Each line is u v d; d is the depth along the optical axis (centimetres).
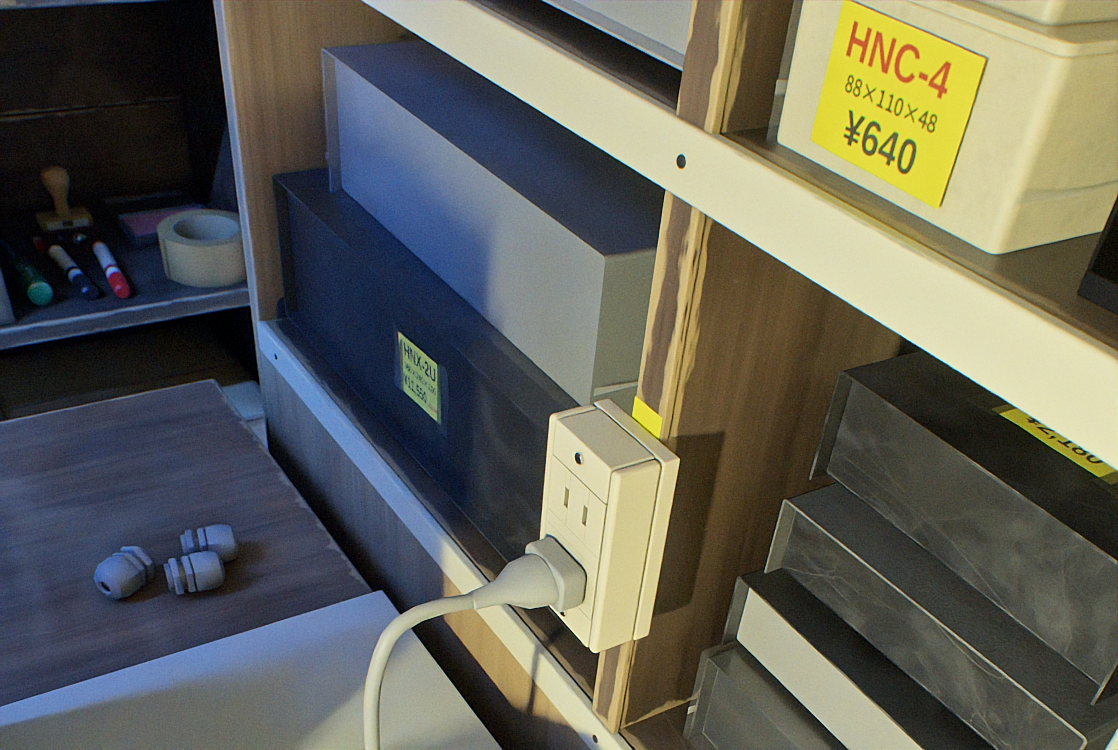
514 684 58.5
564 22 40.4
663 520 40.5
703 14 31.2
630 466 38.3
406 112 56.2
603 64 36.9
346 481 71.3
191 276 132.2
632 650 47.4
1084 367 24.5
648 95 35.0
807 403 43.1
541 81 38.6
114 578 61.9
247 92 66.6
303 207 68.9
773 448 43.7
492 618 57.6
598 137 36.8
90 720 55.4
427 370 60.7
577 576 41.5
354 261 64.7
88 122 143.0
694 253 35.1
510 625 55.9
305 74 67.7
